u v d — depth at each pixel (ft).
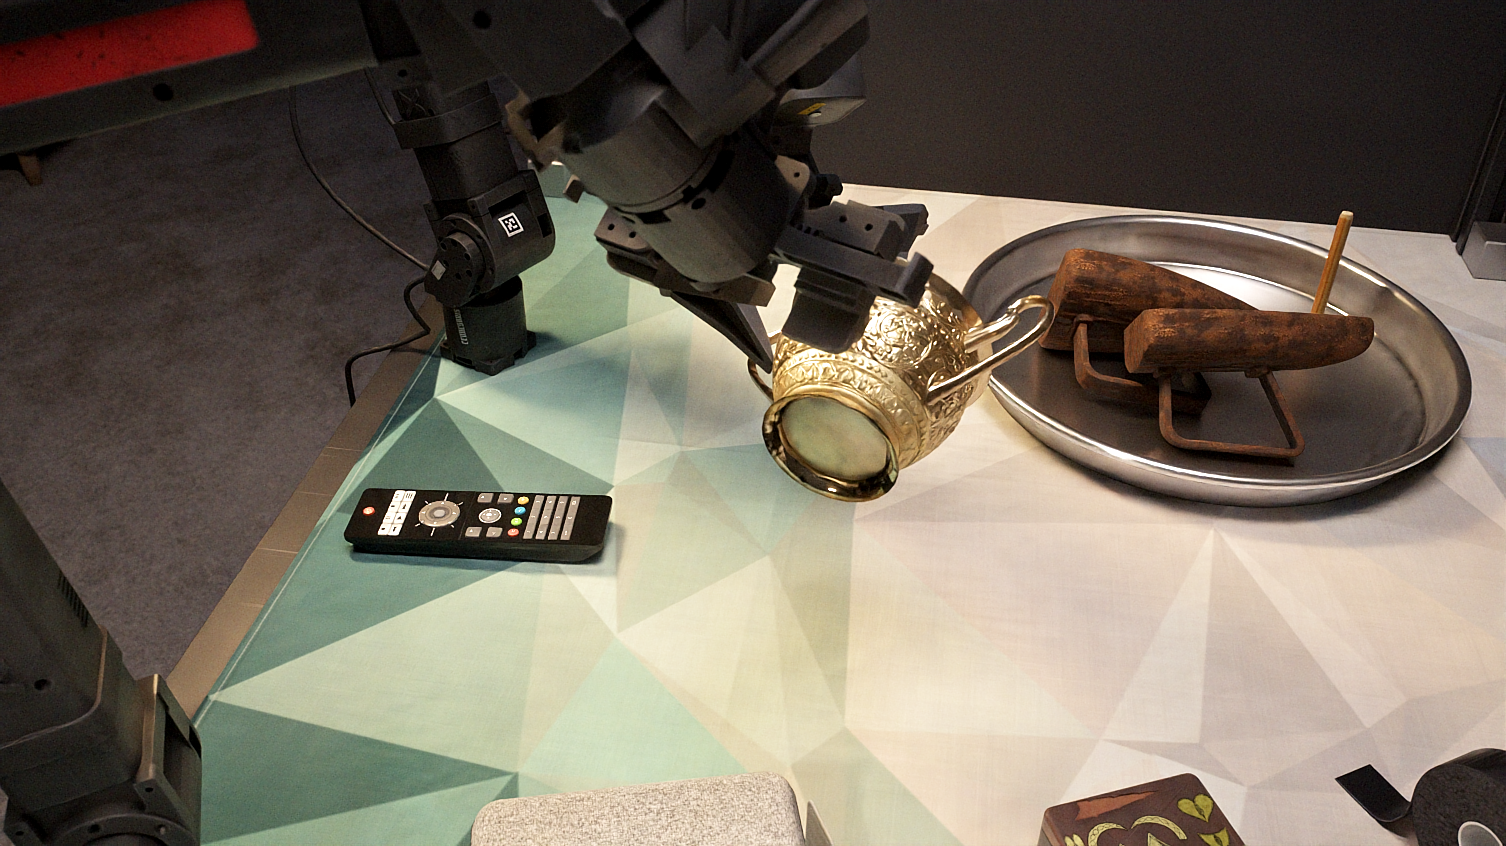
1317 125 3.998
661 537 2.960
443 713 2.551
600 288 3.796
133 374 8.135
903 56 4.071
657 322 3.659
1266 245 3.849
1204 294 3.406
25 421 7.743
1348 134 3.999
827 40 1.522
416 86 3.079
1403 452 3.240
